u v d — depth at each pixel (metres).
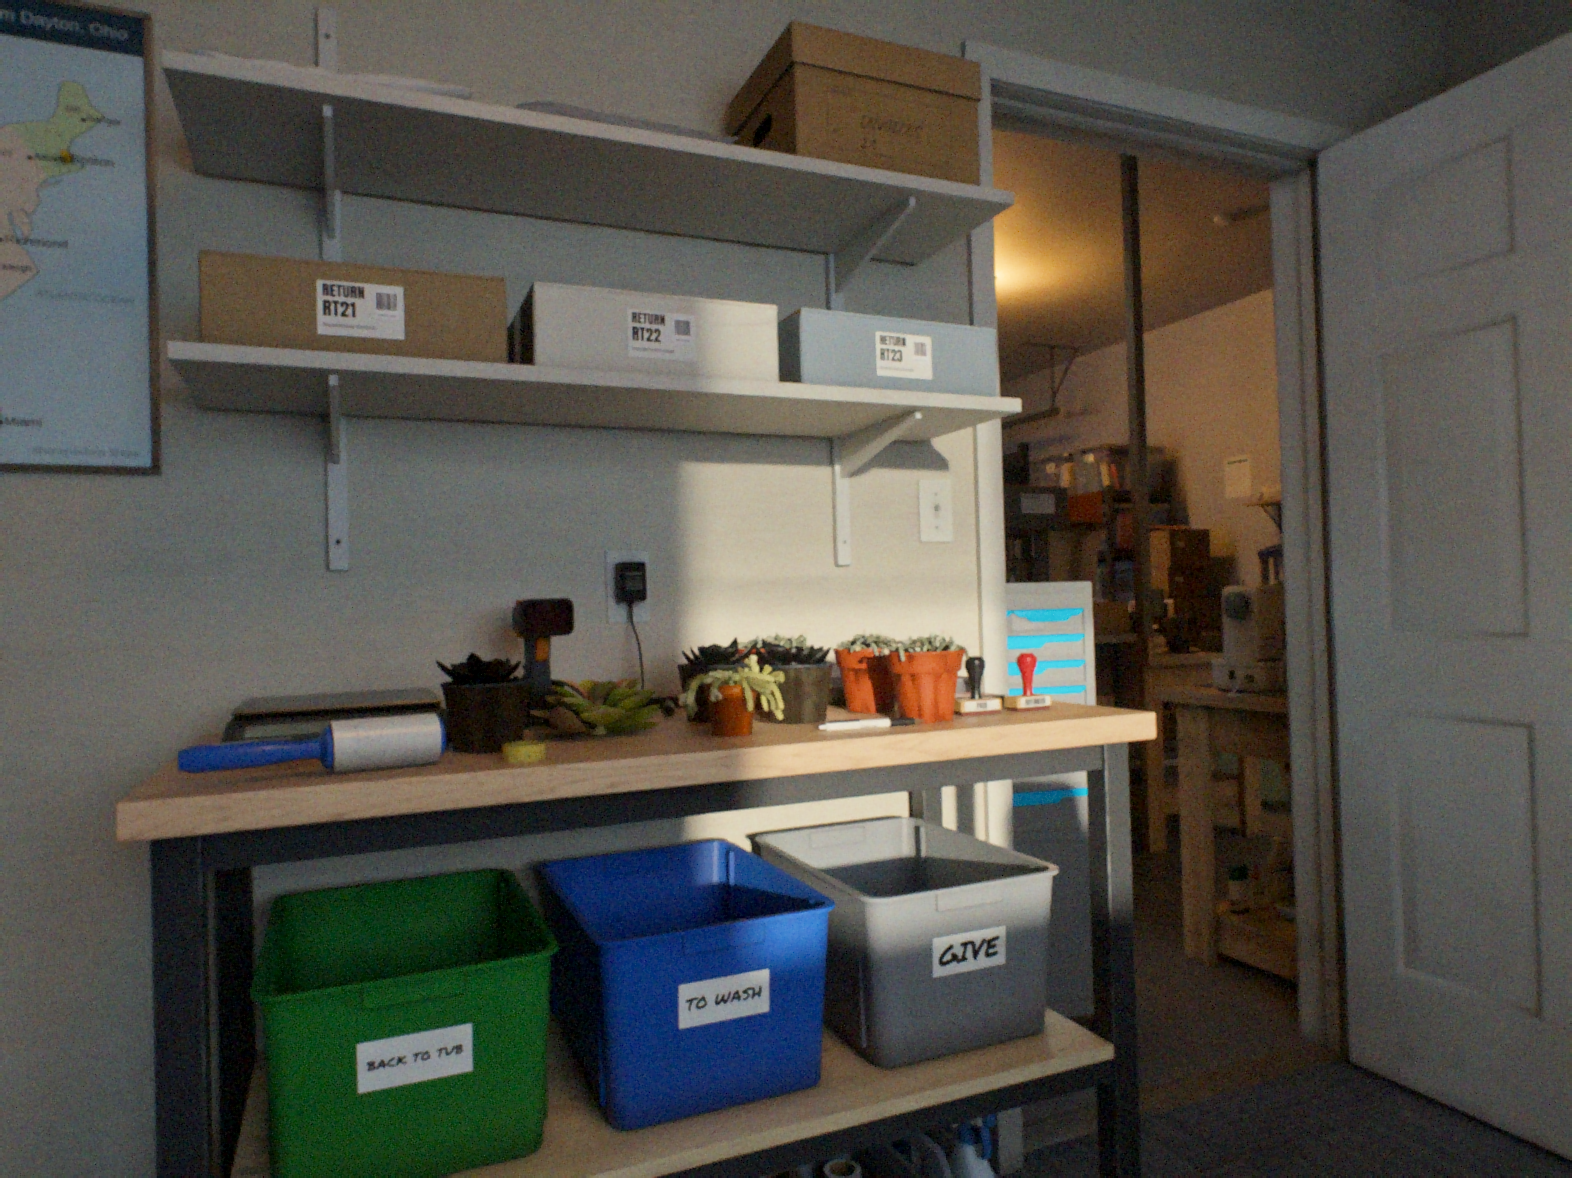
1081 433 8.344
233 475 1.385
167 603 1.351
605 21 1.610
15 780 1.280
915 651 1.264
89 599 1.316
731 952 1.162
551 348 1.275
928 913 1.267
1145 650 4.109
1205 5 2.129
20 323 1.283
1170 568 6.729
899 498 1.804
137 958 1.328
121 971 1.320
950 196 1.510
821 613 1.737
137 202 1.338
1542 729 1.842
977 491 1.858
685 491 1.645
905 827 1.688
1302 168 2.302
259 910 1.386
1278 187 2.386
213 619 1.372
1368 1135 1.940
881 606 1.784
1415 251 2.044
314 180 1.395
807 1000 1.203
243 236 1.397
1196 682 4.293
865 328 1.453
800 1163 1.132
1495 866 1.925
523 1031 1.069
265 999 0.966
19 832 1.280
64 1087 1.293
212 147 1.289
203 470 1.371
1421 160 2.027
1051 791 2.333
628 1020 1.115
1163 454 7.514
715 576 1.662
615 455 1.600
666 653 1.625
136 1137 1.323
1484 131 1.914
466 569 1.505
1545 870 1.842
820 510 1.741
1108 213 5.244
